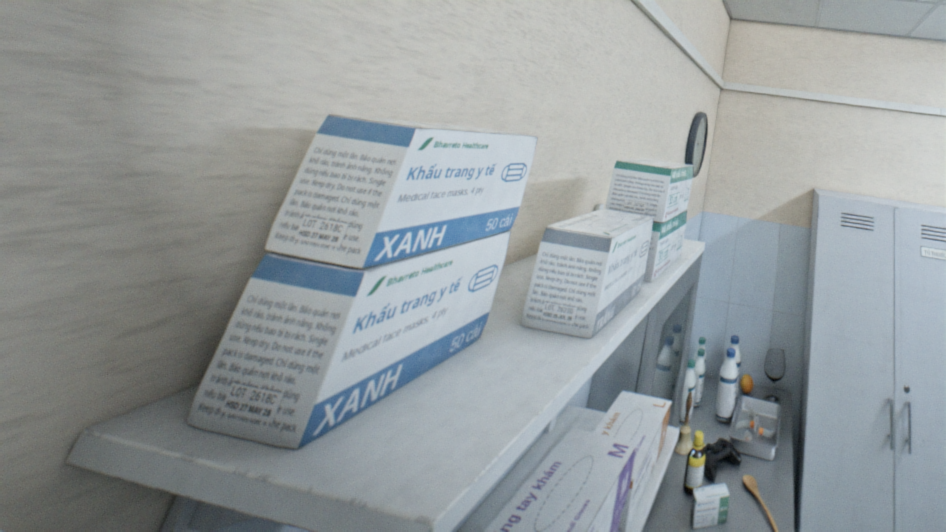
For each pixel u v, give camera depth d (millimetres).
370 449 284
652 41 1274
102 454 263
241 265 345
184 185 308
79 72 259
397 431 303
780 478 1424
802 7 2295
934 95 2415
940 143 2320
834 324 1711
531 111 711
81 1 257
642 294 630
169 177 300
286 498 249
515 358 416
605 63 972
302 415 280
